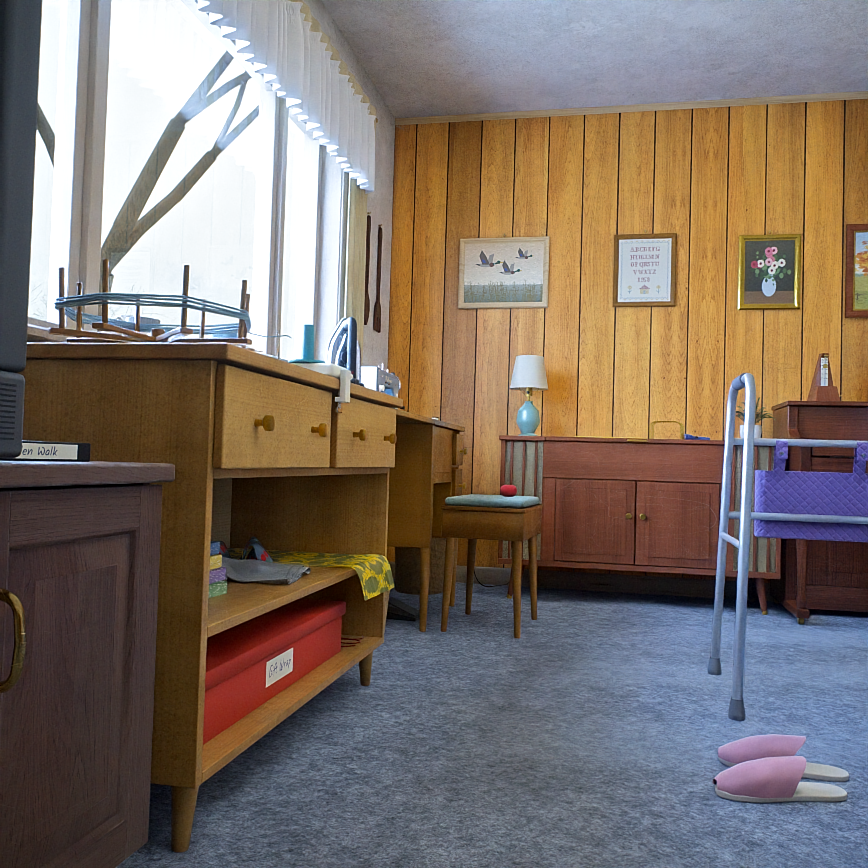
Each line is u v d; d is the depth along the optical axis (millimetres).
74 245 1958
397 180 4372
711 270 4026
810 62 3651
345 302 3539
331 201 3565
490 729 1909
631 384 4084
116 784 1084
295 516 2330
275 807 1451
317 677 1834
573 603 3681
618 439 3640
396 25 3444
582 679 2380
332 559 2151
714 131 4048
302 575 1853
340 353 2248
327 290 3554
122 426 1296
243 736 1435
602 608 3574
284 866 1243
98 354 1298
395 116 4358
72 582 976
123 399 1297
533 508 3074
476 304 4246
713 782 1590
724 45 3527
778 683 2400
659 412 4051
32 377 1332
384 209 4224
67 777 975
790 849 1349
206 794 1497
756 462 3527
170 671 1263
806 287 3933
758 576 3509
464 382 4257
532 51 3628
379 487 2283
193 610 1259
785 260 3950
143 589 1123
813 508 2440
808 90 3920
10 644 885
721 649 2831
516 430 4192
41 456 1043
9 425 888
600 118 4165
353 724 1916
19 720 897
